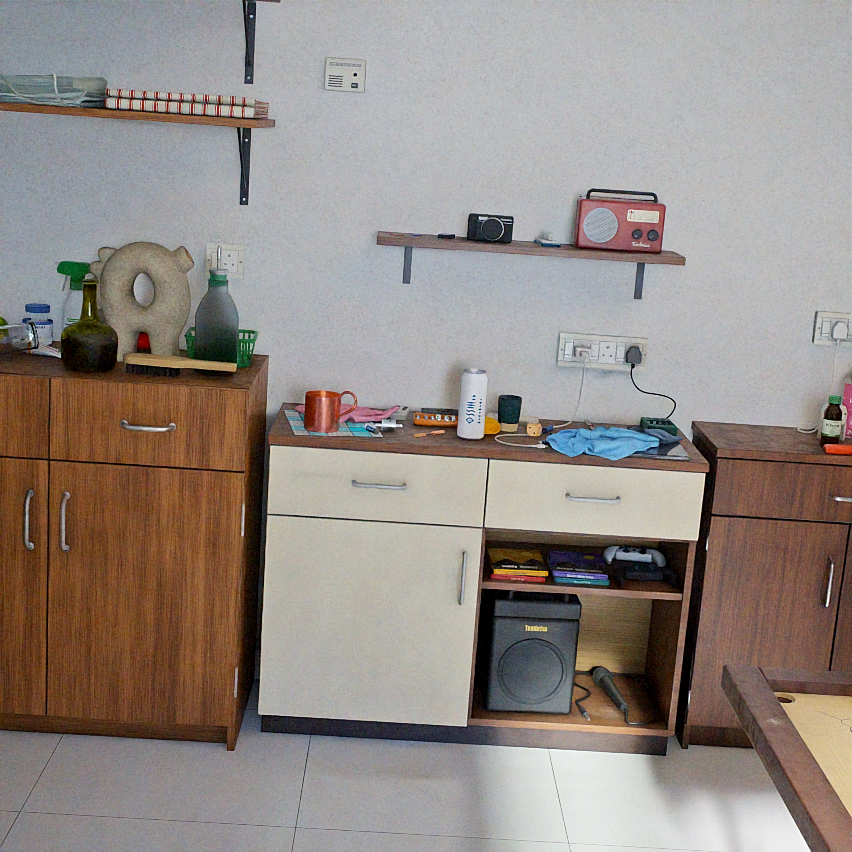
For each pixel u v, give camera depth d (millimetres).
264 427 3651
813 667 3515
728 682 2338
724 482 3407
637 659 3817
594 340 3614
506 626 3457
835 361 3618
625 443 3306
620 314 3631
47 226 3566
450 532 3340
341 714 3439
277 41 3472
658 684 3628
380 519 3331
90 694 3340
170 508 3241
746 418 3695
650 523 3341
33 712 3348
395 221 3572
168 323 3373
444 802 3216
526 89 3504
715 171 3553
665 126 3527
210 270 3284
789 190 3565
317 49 3477
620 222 3455
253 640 3732
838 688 2331
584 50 3485
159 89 3494
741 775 3458
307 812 3126
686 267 3606
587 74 3497
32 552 3261
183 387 3179
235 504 3241
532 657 3479
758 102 3517
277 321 3625
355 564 3355
